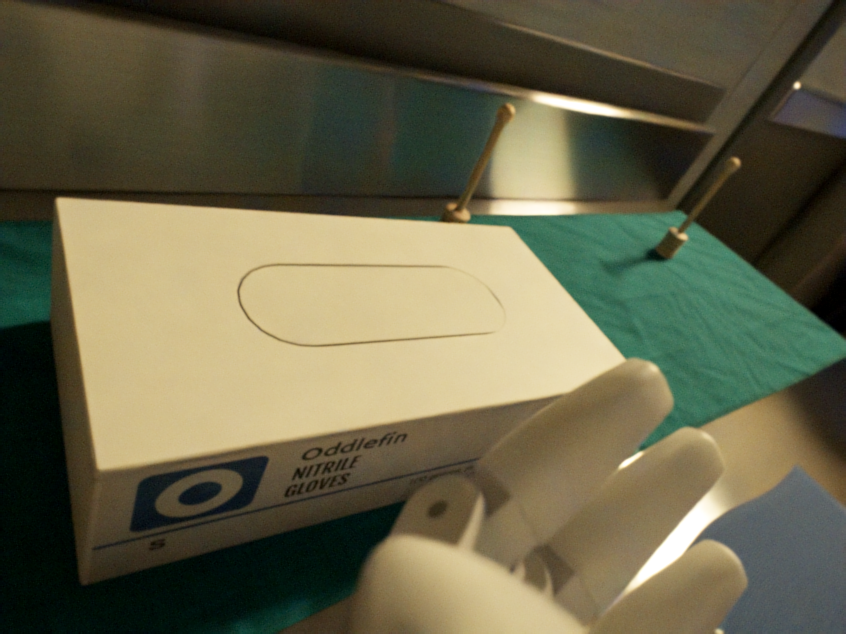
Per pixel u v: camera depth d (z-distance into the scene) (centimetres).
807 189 149.8
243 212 26.9
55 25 27.7
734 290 61.8
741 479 37.9
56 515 20.7
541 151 54.5
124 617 19.2
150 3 32.2
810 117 102.5
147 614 19.5
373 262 27.9
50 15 27.3
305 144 39.9
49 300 27.3
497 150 51.1
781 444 42.9
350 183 44.5
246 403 19.1
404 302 26.5
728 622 28.6
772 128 113.2
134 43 30.0
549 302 31.5
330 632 21.4
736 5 62.0
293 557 22.8
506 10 46.3
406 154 45.6
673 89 65.5
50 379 24.4
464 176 51.1
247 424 18.5
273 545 22.8
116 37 29.4
